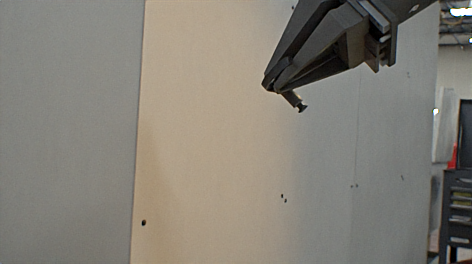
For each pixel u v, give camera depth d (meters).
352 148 1.942
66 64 1.011
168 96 0.991
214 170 1.140
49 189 1.021
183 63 1.026
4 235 1.079
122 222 0.931
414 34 2.724
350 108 1.901
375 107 2.174
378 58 0.506
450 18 10.843
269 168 1.366
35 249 1.034
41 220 1.029
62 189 1.004
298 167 1.526
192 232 1.079
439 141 3.870
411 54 2.687
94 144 0.969
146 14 0.926
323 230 1.724
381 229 2.343
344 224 1.903
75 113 0.995
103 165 0.957
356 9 0.475
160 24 0.961
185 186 1.051
